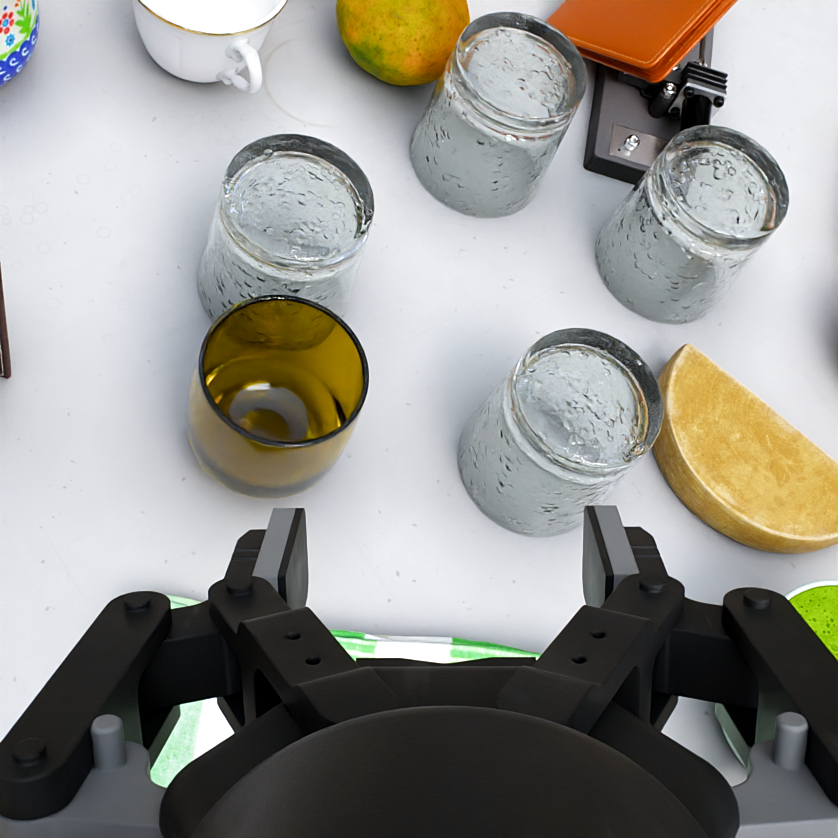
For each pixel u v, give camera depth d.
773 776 0.188
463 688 0.202
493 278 0.702
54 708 0.197
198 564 0.591
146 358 0.630
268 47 0.734
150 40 0.669
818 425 0.713
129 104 0.693
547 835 0.128
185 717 0.548
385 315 0.675
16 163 0.660
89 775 0.192
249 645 0.211
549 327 0.697
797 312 0.745
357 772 0.139
